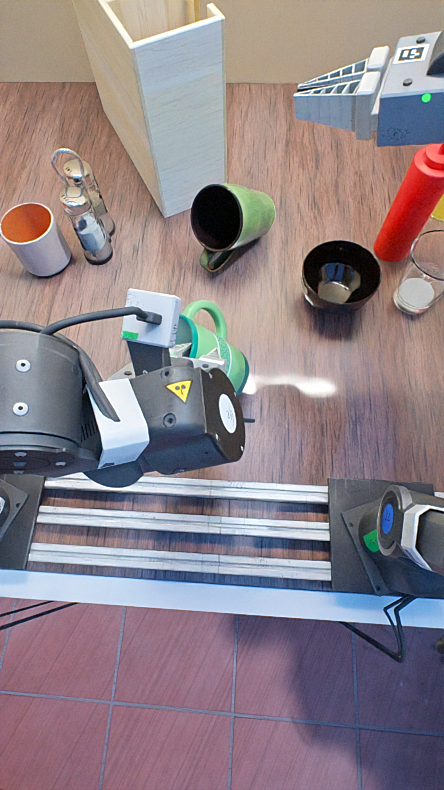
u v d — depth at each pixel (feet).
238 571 1.515
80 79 2.692
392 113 0.902
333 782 3.309
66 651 3.710
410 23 2.307
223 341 1.574
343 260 1.967
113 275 2.116
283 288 2.053
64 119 2.576
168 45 1.534
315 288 1.991
